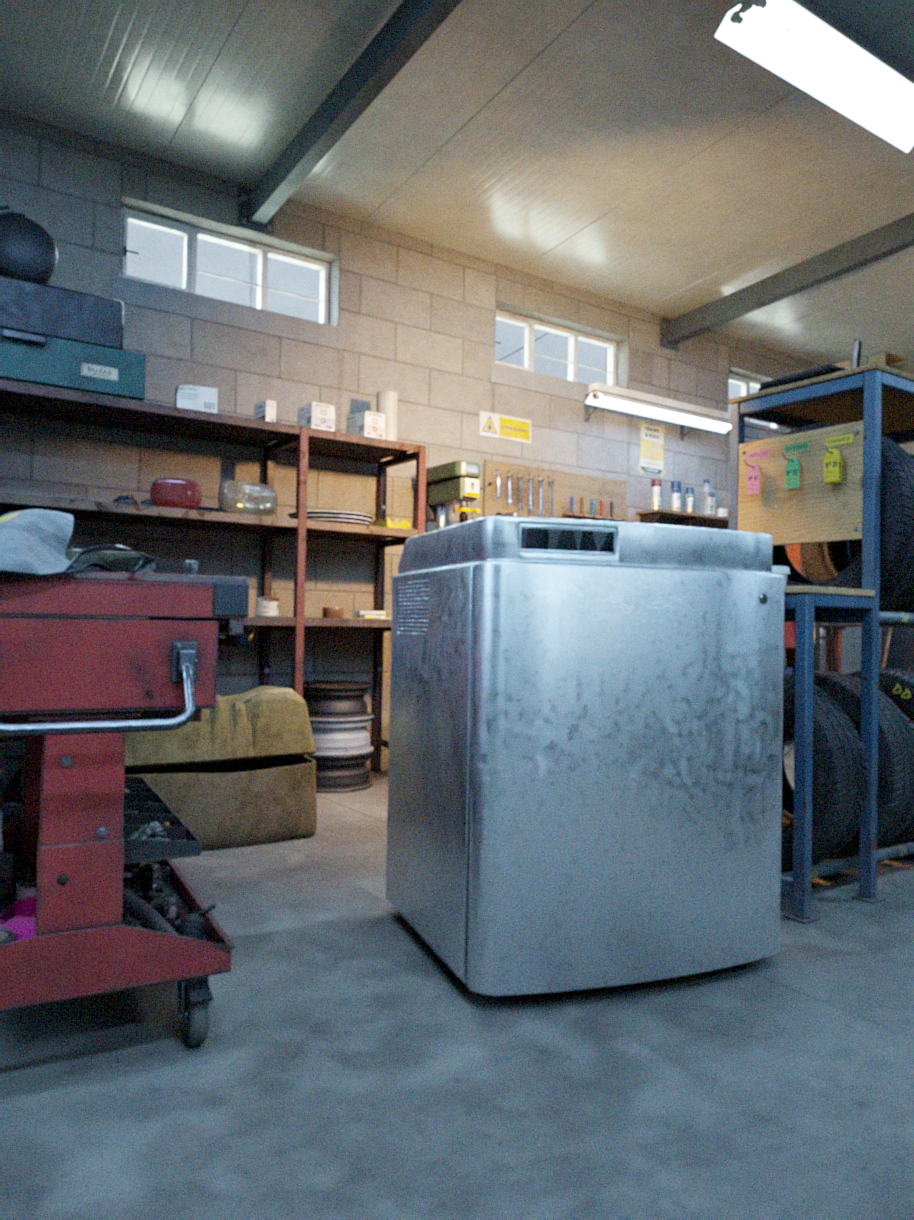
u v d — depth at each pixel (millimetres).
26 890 1720
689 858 1792
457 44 3160
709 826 1815
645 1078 1449
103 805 1431
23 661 1362
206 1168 1190
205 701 1494
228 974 1841
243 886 2449
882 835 2496
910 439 3176
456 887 1776
